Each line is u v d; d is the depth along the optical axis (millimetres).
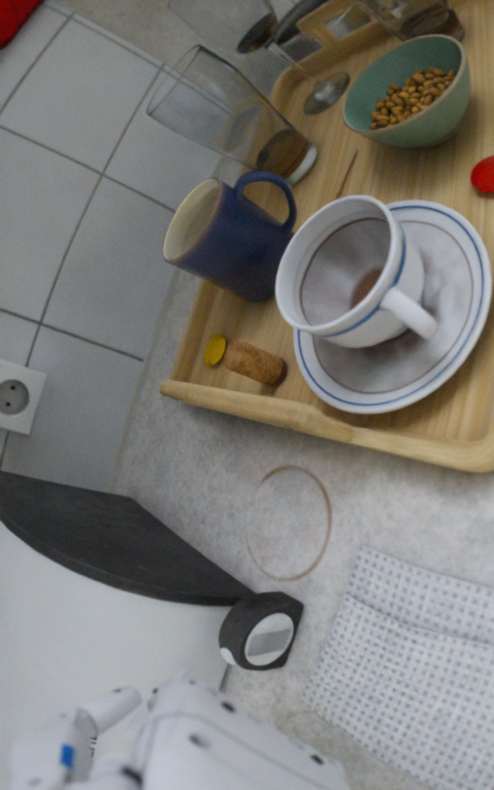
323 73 413
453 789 132
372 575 220
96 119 446
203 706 106
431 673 171
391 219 189
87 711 118
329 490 267
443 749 147
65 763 78
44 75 391
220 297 426
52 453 471
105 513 369
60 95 410
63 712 116
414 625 192
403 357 234
